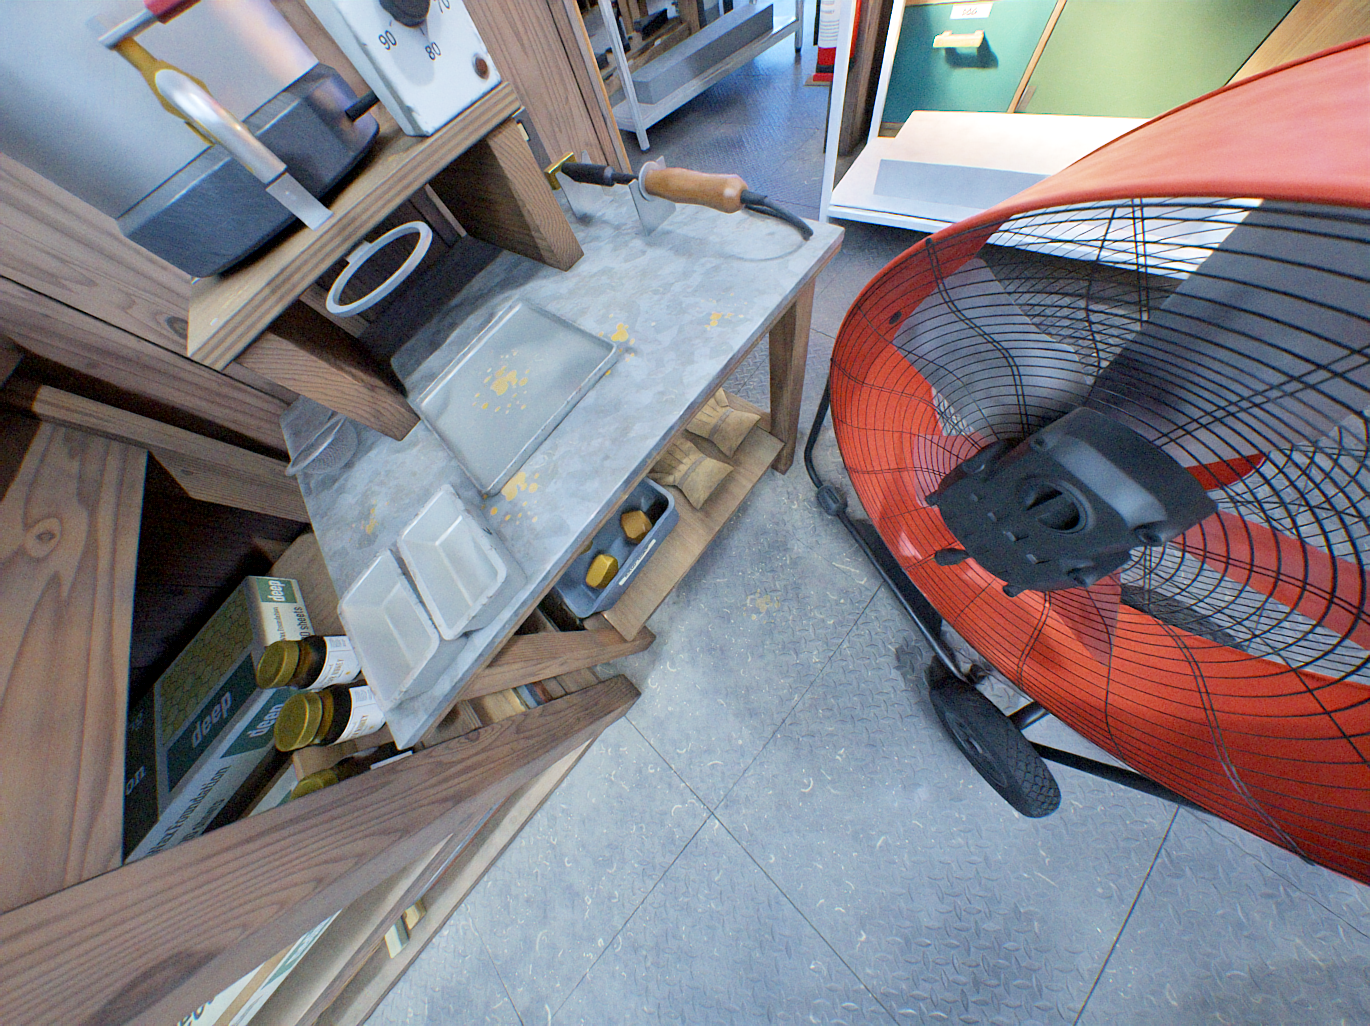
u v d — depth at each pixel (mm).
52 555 229
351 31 198
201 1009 270
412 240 520
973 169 804
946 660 600
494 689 342
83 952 126
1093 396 283
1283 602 248
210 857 171
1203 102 202
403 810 259
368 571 265
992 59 916
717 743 693
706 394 299
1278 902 411
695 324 319
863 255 1097
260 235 239
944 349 424
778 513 849
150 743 411
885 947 507
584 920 624
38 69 153
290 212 241
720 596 810
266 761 430
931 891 520
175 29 173
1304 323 171
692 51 1640
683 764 693
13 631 187
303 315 368
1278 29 615
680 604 827
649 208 376
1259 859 431
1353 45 157
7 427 270
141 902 145
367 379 345
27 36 146
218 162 205
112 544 264
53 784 157
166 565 488
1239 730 292
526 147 305
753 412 757
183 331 390
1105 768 367
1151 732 332
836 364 518
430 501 274
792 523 831
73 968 122
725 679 738
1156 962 423
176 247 230
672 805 668
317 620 503
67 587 222
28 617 196
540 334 370
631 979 570
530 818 655
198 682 430
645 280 365
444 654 237
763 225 353
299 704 336
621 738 743
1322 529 165
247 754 411
